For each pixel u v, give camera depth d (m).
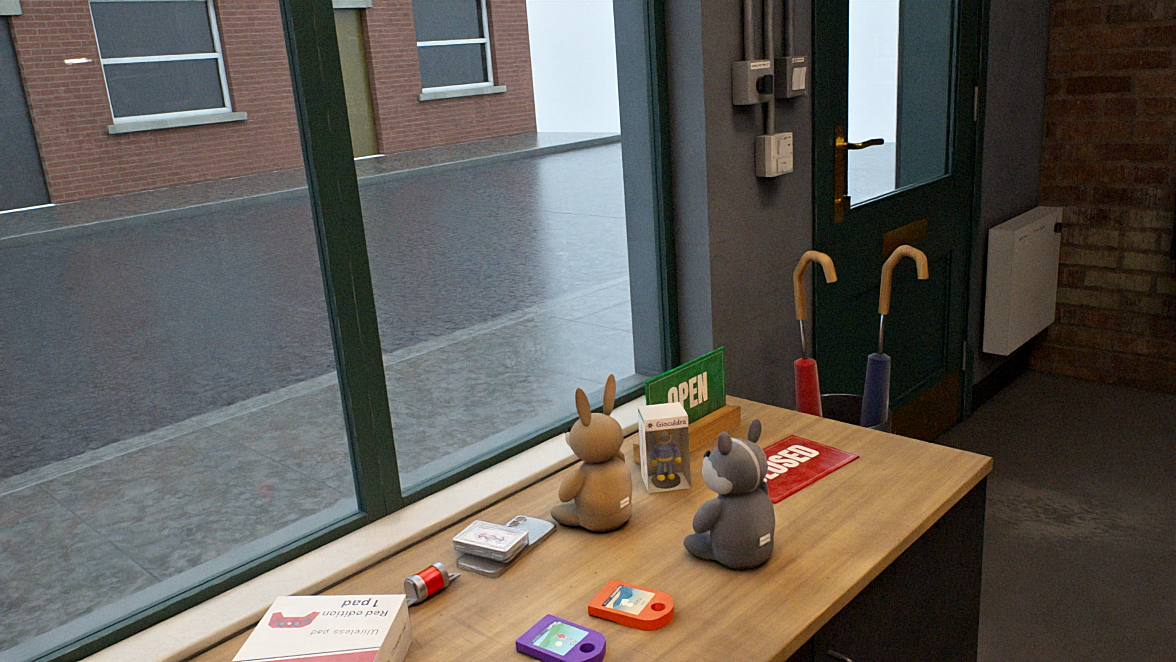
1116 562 2.270
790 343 2.253
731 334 2.062
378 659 1.104
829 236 2.319
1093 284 3.328
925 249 2.743
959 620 1.658
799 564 1.351
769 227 2.111
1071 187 3.296
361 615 1.180
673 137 1.945
